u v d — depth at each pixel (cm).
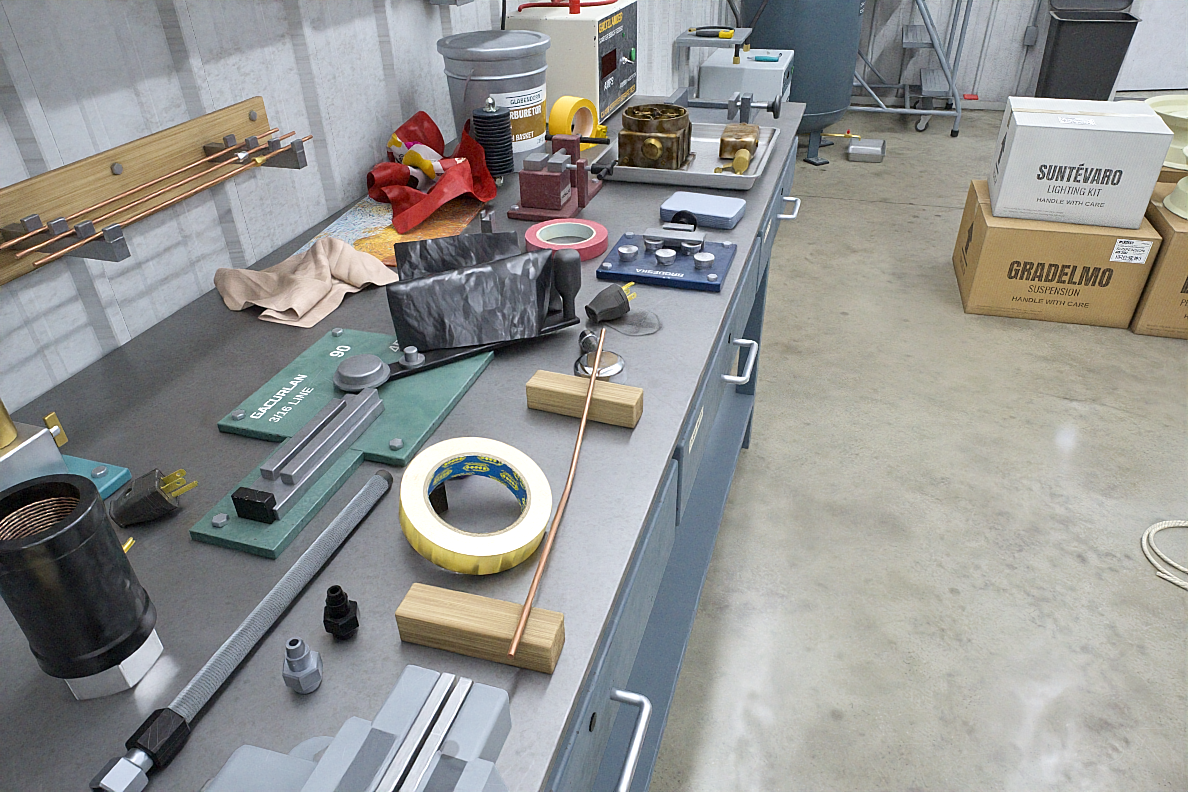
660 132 129.9
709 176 128.0
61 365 86.5
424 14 145.5
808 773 142.8
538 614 52.6
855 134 480.1
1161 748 145.0
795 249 338.3
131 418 78.4
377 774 33.1
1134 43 531.4
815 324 282.5
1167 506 198.8
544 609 53.0
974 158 435.2
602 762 126.3
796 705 154.4
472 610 53.0
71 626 47.3
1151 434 223.7
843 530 194.7
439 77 154.5
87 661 48.8
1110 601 173.9
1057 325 277.3
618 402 73.6
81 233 72.3
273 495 63.0
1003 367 255.3
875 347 268.0
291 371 83.1
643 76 295.3
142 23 90.0
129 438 75.5
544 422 75.9
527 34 139.0
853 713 152.7
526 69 131.1
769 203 139.1
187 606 57.7
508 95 131.8
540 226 112.9
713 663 163.1
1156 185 285.3
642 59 291.4
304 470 66.4
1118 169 255.0
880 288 305.1
